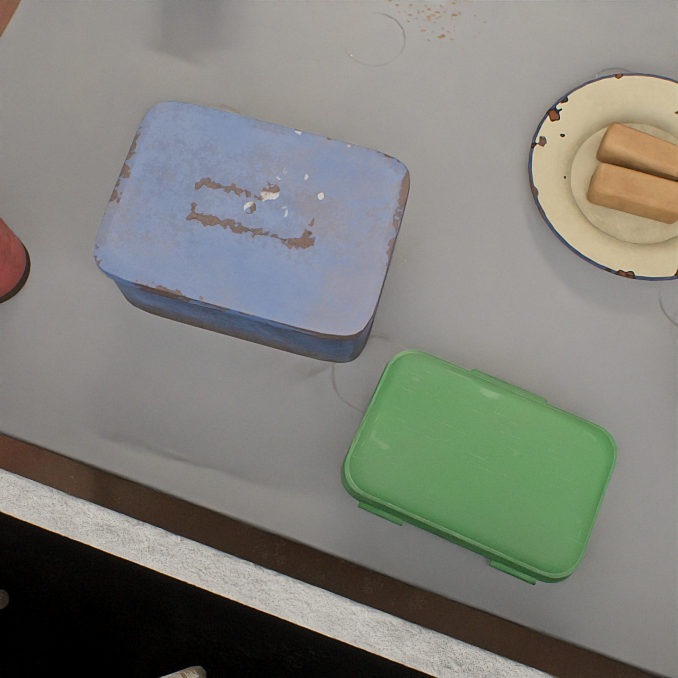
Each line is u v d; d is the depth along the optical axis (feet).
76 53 3.036
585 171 2.897
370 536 2.563
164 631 1.713
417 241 2.836
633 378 2.706
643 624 2.495
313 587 1.743
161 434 2.648
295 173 2.545
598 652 2.475
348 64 3.029
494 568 2.538
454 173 2.909
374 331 2.746
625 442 2.648
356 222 2.500
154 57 3.033
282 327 2.444
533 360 2.721
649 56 3.044
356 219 2.503
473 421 2.415
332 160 2.558
